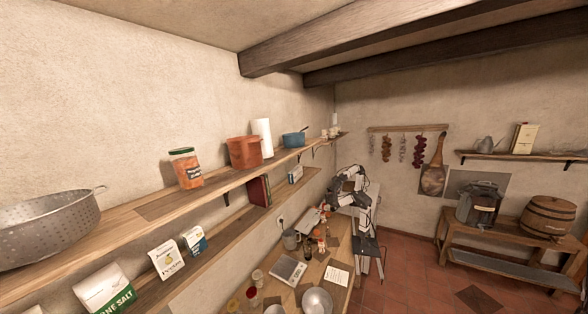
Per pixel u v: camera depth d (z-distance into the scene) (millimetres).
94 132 492
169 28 599
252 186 993
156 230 652
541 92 1368
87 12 457
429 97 1790
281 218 1419
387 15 523
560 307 1361
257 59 840
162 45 618
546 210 1322
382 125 2126
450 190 1949
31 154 401
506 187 1674
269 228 1299
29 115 394
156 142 630
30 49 386
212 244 739
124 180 560
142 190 604
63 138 443
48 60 410
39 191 415
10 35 362
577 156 1273
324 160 2227
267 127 934
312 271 1107
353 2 560
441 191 2001
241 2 509
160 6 483
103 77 497
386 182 2324
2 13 350
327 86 2096
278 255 1268
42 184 419
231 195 957
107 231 404
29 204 404
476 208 1575
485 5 440
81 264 323
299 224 1500
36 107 402
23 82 383
